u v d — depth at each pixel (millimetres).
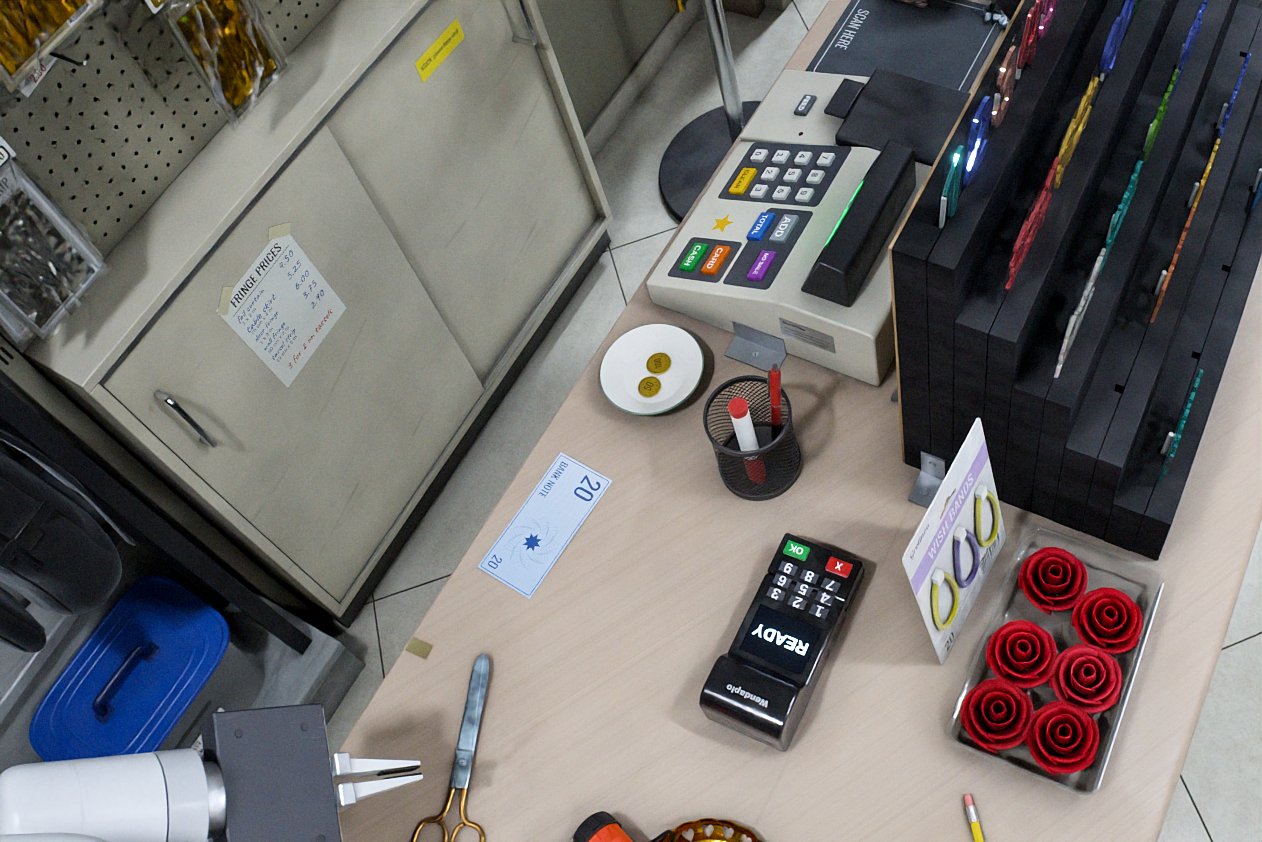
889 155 1168
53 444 1348
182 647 1763
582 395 1237
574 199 2316
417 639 1104
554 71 2082
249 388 1650
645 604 1098
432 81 1828
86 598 1420
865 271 1149
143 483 1661
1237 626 1898
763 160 1314
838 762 995
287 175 1592
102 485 1435
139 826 742
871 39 1481
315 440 1815
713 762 1007
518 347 2263
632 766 1014
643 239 2514
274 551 1797
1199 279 1131
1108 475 979
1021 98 941
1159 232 1087
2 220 1214
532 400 2319
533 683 1067
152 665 1751
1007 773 972
